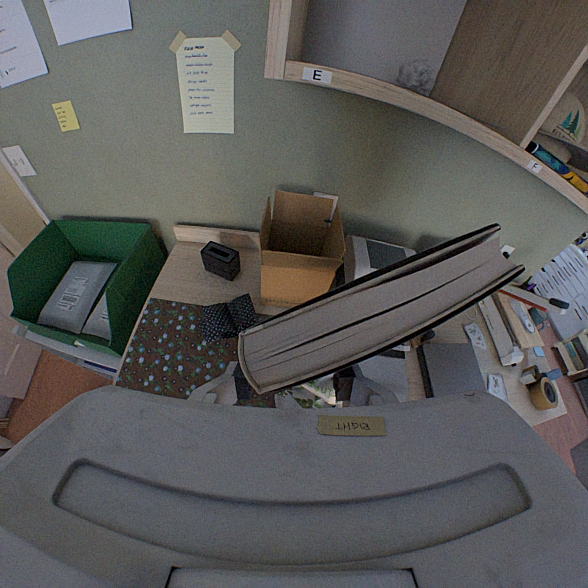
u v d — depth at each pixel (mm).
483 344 586
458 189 488
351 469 51
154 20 220
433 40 234
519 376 528
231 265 554
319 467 52
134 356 430
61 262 629
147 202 578
